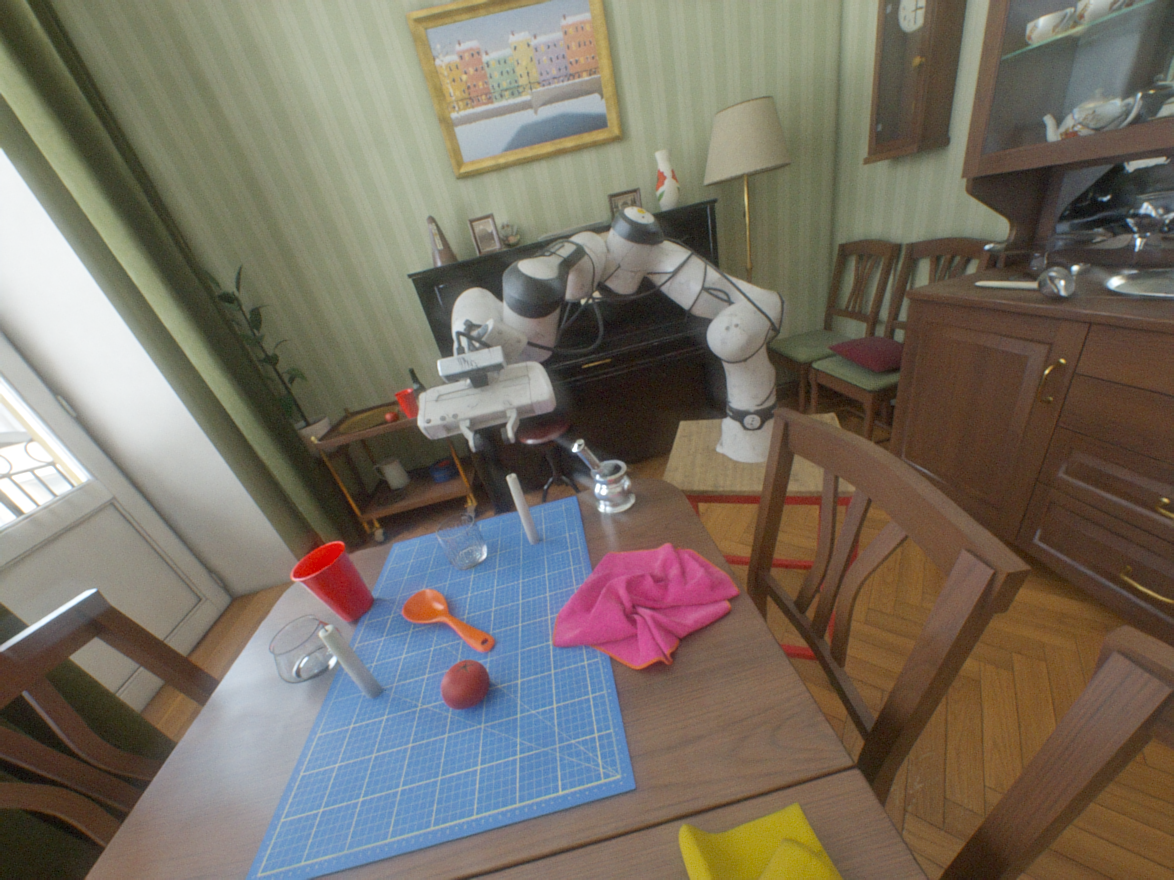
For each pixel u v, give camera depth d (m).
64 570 1.526
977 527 0.419
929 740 1.022
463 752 0.519
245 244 2.025
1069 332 1.048
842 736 1.073
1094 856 0.798
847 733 1.074
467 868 0.419
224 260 2.042
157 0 1.622
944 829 0.880
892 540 0.536
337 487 2.668
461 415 0.585
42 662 0.624
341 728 0.583
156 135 1.800
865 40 1.875
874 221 2.094
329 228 2.047
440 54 1.813
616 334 2.101
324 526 2.124
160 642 0.763
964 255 1.666
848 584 0.622
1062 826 0.368
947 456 1.504
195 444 1.832
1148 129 0.906
